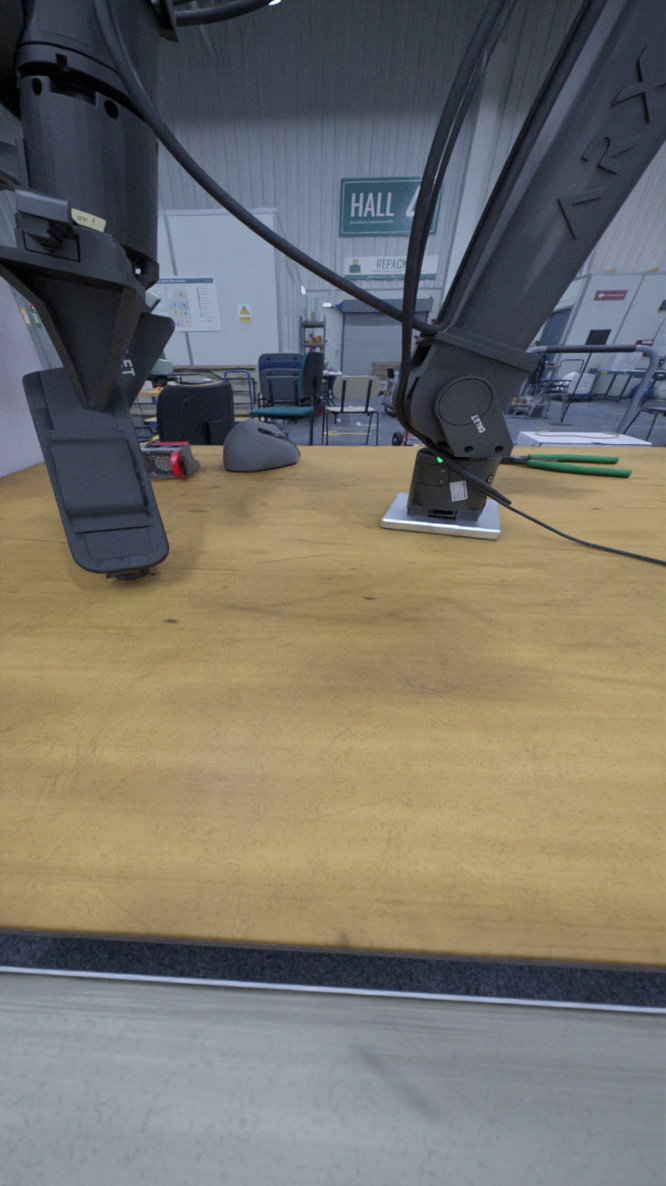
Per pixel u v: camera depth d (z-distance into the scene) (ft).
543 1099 0.236
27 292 0.588
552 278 0.689
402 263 36.929
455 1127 0.228
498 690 0.531
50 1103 0.236
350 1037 0.258
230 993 0.277
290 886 0.333
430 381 0.786
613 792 0.404
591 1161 0.218
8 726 0.482
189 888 0.332
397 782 0.415
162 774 0.424
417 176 33.041
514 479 1.486
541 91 0.523
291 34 28.599
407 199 34.001
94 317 0.653
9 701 0.518
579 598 0.736
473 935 0.304
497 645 0.615
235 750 0.450
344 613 0.696
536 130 0.536
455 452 0.859
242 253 13.579
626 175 0.605
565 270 0.682
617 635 0.636
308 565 0.862
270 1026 0.263
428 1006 0.271
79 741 0.462
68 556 0.909
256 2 0.734
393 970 1.844
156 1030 0.261
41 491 1.377
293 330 20.336
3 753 0.448
